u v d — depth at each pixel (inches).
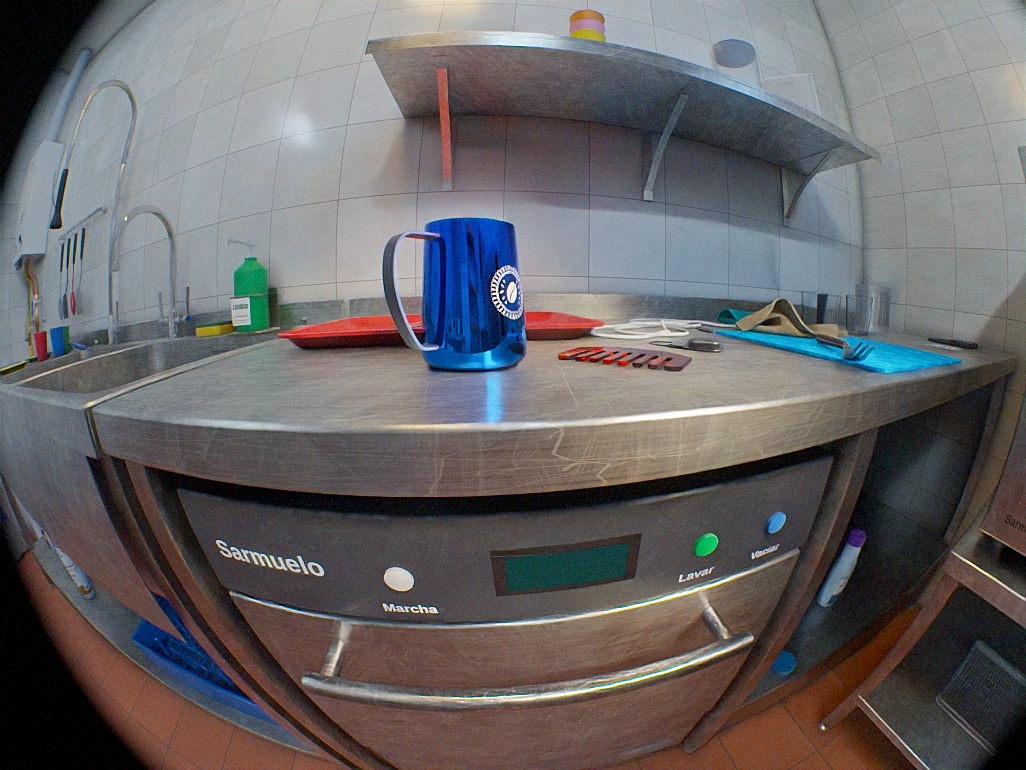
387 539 7.72
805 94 23.51
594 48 16.92
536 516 8.37
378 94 24.31
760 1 28.30
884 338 23.93
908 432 31.82
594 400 7.57
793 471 10.04
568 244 30.80
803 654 16.49
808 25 30.21
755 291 35.54
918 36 15.45
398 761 11.28
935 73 16.46
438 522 7.89
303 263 26.16
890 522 28.83
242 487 7.35
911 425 31.43
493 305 9.77
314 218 25.60
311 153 24.12
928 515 26.22
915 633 10.50
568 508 8.59
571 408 7.02
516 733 10.95
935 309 27.62
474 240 9.29
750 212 33.72
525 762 12.94
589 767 14.86
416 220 27.77
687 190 31.92
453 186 27.83
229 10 14.45
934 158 22.69
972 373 10.96
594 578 9.11
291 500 7.43
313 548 7.35
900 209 30.57
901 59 20.50
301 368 10.07
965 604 13.91
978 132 14.48
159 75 13.25
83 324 16.79
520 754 11.80
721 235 33.52
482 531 8.16
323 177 24.98
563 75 20.81
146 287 20.95
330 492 5.70
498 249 9.73
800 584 11.49
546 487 6.51
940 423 26.79
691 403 7.30
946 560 10.18
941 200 23.67
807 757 11.22
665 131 25.73
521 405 7.17
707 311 34.05
